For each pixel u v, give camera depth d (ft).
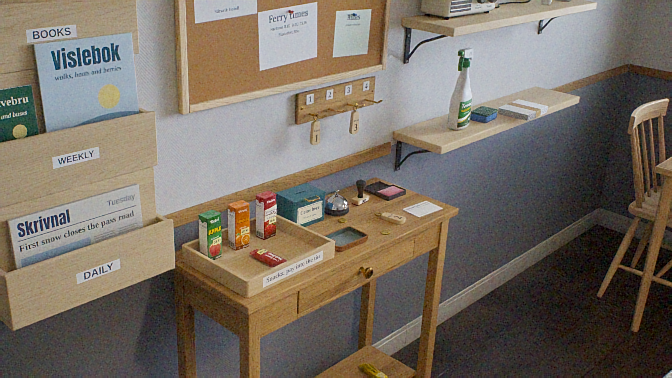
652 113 10.666
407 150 8.308
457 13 7.528
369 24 7.111
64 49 4.697
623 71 12.100
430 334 7.702
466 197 9.621
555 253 12.190
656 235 9.514
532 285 11.174
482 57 8.867
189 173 6.099
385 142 7.958
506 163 10.149
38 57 4.587
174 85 5.722
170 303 6.385
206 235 5.840
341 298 8.245
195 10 5.604
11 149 4.505
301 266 5.858
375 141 7.822
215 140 6.196
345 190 7.493
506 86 9.503
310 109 6.866
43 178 4.719
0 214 4.581
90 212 5.002
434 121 8.366
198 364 6.875
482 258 10.495
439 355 9.408
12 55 4.493
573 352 9.606
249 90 6.251
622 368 9.333
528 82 9.903
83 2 4.722
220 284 5.671
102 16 4.847
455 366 9.209
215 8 5.734
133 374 6.322
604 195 13.121
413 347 9.543
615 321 10.347
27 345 5.468
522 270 11.548
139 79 5.477
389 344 9.246
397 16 7.456
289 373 7.959
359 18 6.980
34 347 5.518
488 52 8.932
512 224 10.873
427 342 7.738
